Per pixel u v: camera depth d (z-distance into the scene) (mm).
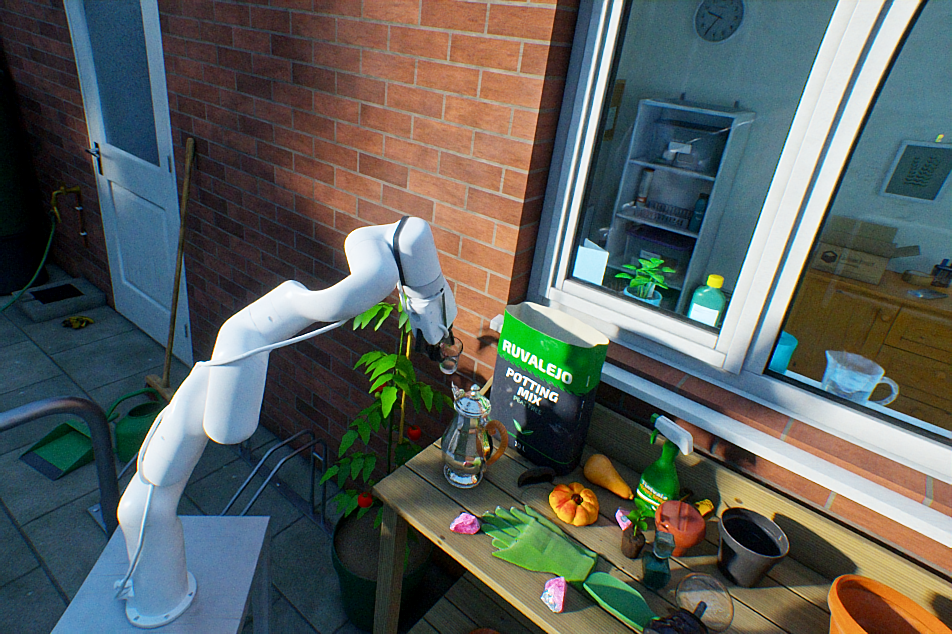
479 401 1249
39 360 3032
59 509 2207
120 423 2408
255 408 948
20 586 1943
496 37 1417
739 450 1297
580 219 1529
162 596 1164
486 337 1690
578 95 1416
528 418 1377
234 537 1372
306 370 2373
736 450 1301
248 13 2007
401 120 1685
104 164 3110
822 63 1112
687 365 1431
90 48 2882
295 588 1996
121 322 3446
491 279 1621
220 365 900
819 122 1125
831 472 1167
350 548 1851
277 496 2352
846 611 977
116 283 3447
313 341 2286
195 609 1207
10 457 2422
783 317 1269
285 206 2168
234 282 2561
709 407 1315
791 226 1200
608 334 1548
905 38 1053
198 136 2429
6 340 3170
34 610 1878
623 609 1071
